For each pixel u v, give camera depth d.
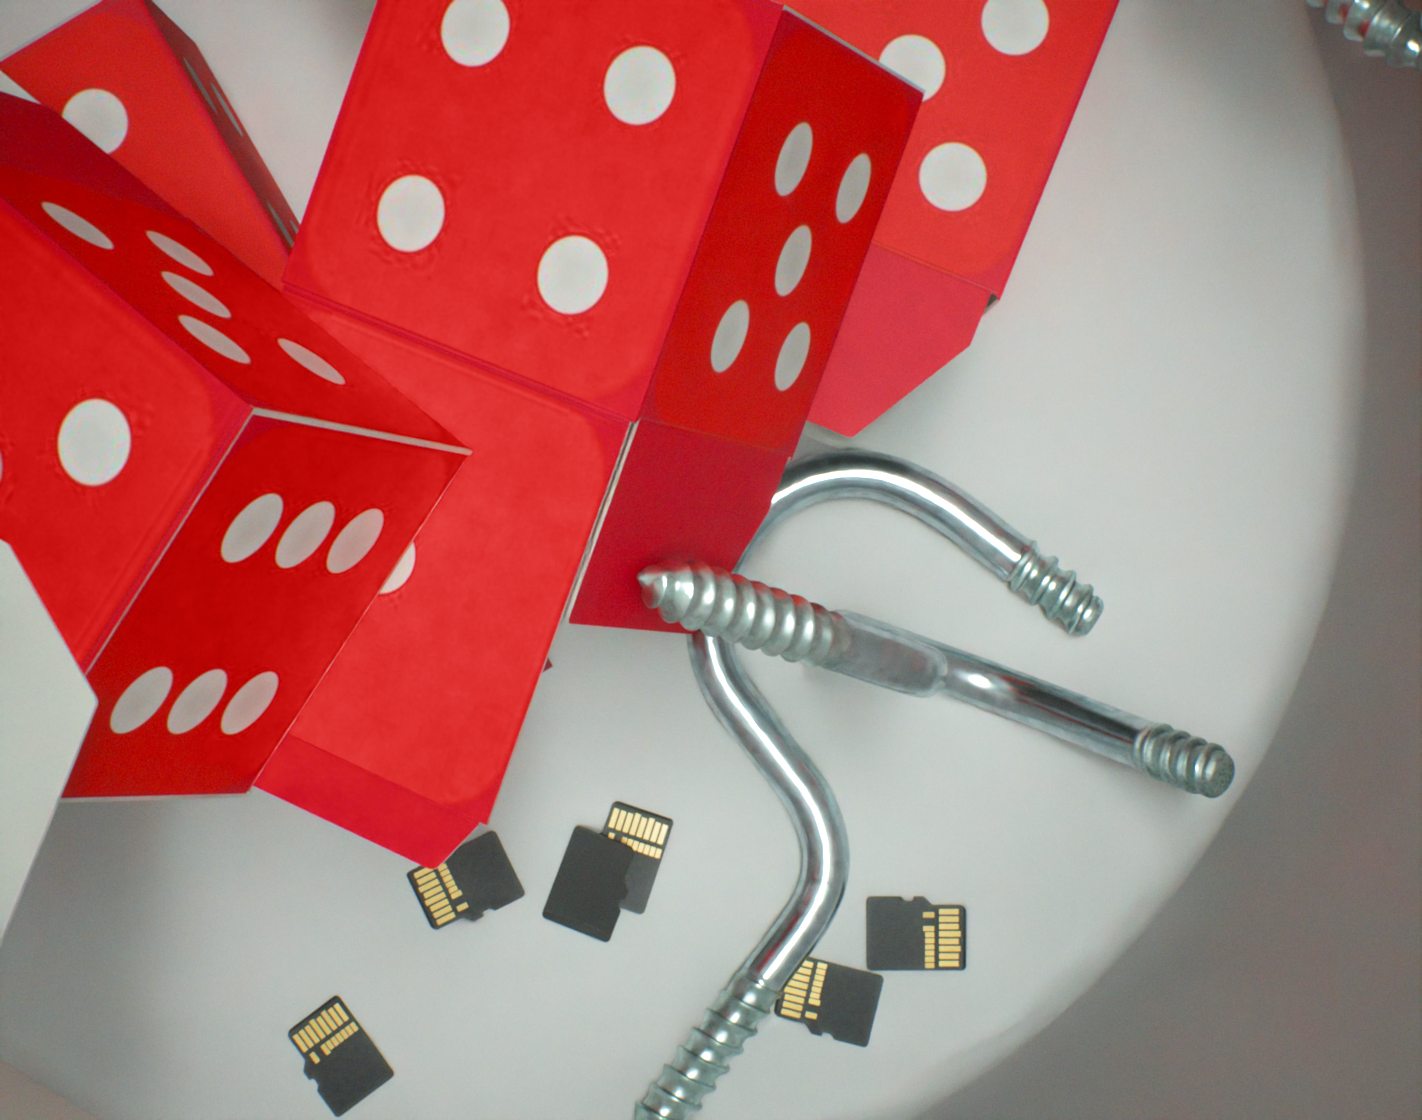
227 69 0.474
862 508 0.473
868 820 0.474
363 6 0.472
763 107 0.363
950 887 0.473
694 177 0.362
